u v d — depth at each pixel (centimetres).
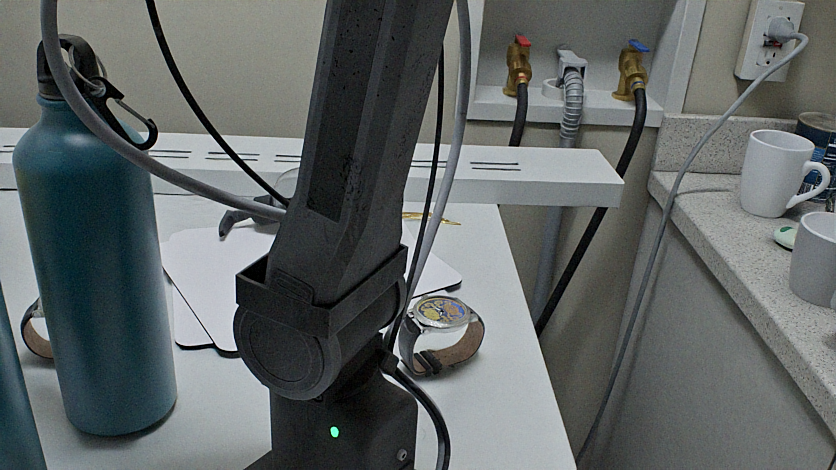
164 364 47.7
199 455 46.9
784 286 83.3
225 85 107.3
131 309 43.7
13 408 34.5
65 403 47.0
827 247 76.4
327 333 34.9
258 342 37.3
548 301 119.8
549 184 83.9
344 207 33.3
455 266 70.8
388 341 43.5
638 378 119.6
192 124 110.0
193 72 106.3
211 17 102.8
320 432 39.7
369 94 30.3
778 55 104.7
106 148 39.6
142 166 37.5
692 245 98.5
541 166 87.9
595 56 115.7
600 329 129.6
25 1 100.8
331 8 29.5
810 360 70.7
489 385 54.8
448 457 42.8
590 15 112.7
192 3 101.8
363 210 33.5
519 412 52.3
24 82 106.2
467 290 66.9
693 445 98.1
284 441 41.2
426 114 110.1
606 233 120.6
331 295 34.5
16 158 39.3
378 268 38.4
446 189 47.7
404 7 28.4
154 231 44.2
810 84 109.6
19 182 39.7
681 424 102.3
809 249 78.1
